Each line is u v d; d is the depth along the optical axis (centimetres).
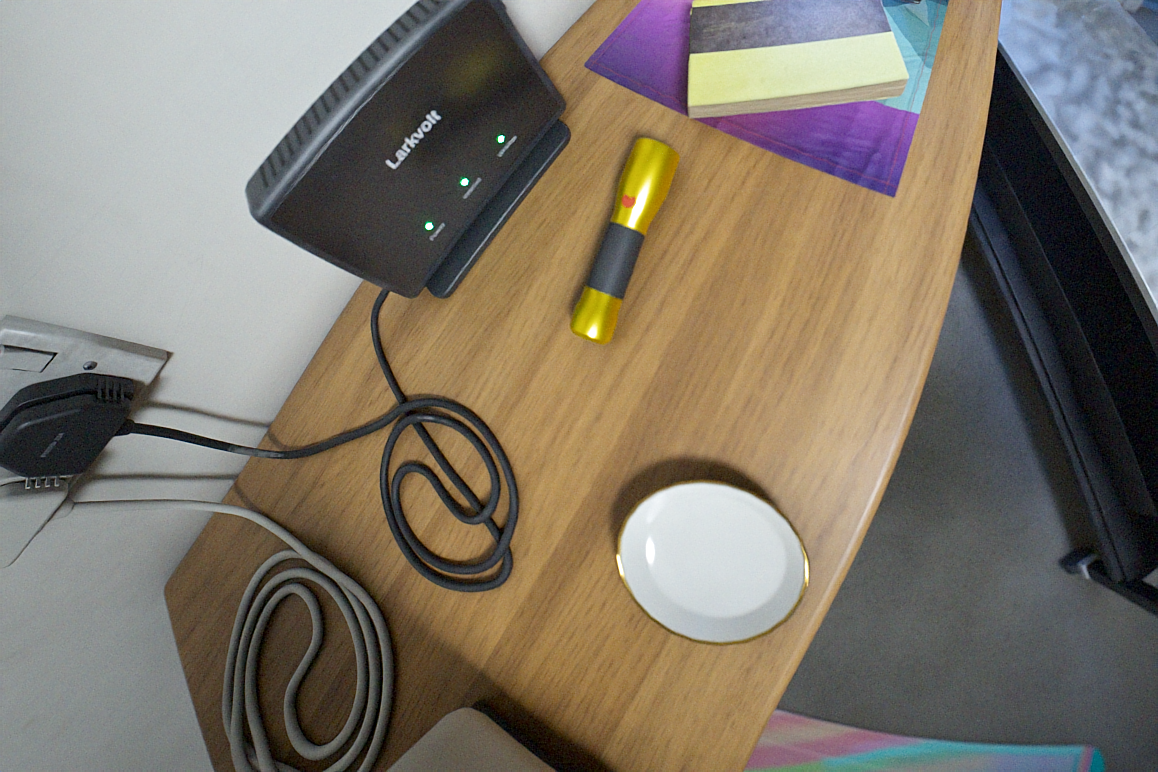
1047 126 54.7
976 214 81.4
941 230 26.4
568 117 32.8
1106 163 47.9
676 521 13.3
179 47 9.0
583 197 28.0
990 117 85.3
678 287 23.9
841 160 30.5
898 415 18.3
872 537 48.2
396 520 8.8
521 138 27.8
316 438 10.5
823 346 21.5
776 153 30.9
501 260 23.9
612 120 32.8
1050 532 42.8
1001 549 42.3
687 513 13.7
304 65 17.0
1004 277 71.3
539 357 19.7
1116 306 55.1
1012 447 59.2
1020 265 71.4
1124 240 40.3
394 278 18.1
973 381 71.3
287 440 9.3
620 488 14.6
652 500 13.4
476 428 15.4
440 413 15.4
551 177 28.9
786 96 30.5
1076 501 46.6
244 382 9.0
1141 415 40.3
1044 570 36.4
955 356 75.9
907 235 26.3
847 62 32.5
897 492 55.3
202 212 9.5
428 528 9.4
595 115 33.1
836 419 18.3
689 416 18.2
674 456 16.4
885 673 24.4
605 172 29.5
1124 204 43.6
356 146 15.8
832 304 23.3
